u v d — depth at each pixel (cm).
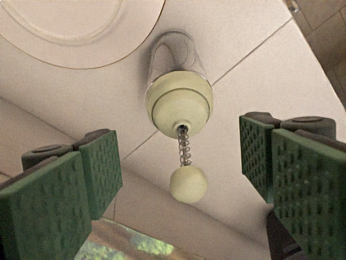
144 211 56.9
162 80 30.3
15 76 41.5
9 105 44.3
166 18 36.8
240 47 40.5
